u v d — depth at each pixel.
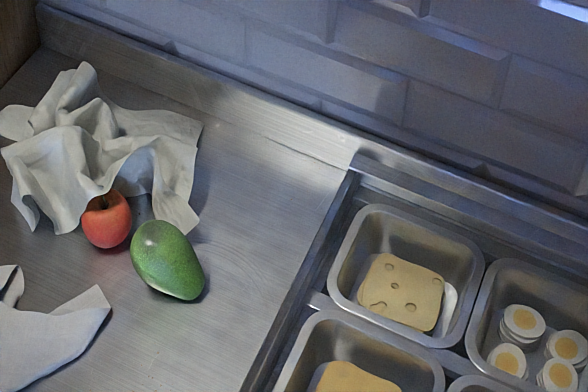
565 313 1.131
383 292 1.135
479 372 1.034
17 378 0.977
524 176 1.113
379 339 1.051
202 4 1.176
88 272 1.084
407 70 1.092
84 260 1.095
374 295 1.132
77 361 1.009
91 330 1.016
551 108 1.035
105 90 1.281
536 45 0.996
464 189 1.137
